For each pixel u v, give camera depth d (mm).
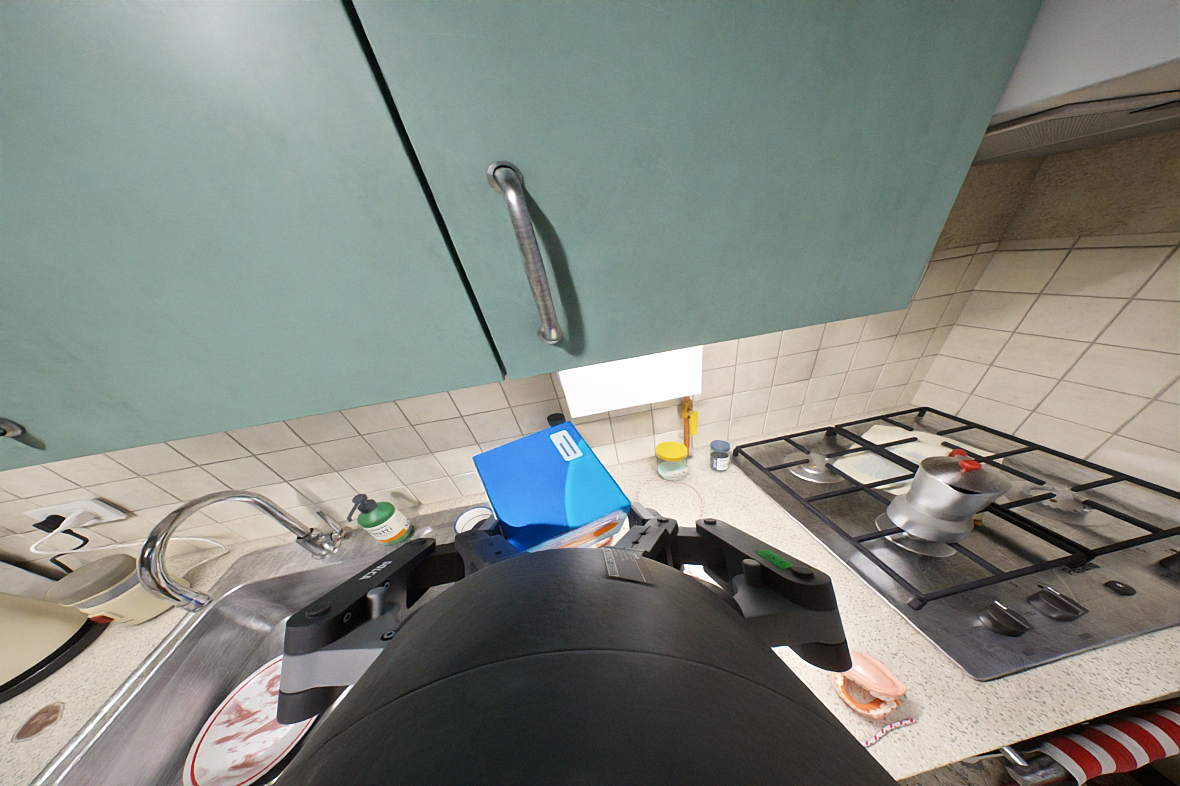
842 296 278
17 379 203
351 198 180
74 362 203
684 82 177
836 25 175
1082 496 538
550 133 179
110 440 236
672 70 173
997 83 204
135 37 137
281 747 484
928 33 184
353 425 619
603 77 170
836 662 74
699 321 267
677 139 191
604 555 56
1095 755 390
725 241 232
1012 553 481
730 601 76
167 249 179
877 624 426
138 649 537
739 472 730
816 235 242
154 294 190
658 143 191
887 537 532
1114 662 362
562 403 679
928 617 422
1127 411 559
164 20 135
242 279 193
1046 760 396
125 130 151
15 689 491
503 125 174
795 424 860
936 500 448
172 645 533
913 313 708
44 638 523
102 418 226
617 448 790
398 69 155
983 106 211
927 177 231
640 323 258
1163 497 535
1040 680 357
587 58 165
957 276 670
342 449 647
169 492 633
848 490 594
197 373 220
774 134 199
